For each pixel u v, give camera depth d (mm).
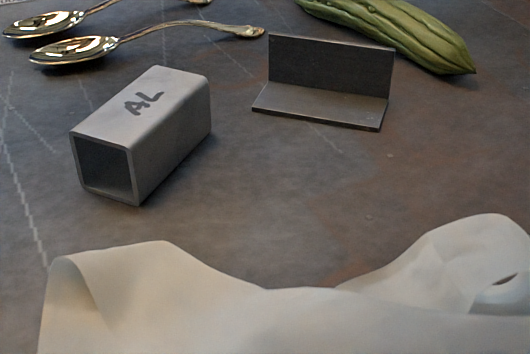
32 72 457
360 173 359
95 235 319
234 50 483
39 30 508
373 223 325
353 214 331
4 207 337
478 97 425
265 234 319
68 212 333
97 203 339
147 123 328
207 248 311
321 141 385
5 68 462
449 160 368
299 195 343
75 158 335
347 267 300
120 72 456
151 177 338
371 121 395
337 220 327
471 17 529
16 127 399
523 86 436
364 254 307
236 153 375
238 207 336
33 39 494
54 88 438
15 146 382
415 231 320
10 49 487
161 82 363
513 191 345
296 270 299
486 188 347
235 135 390
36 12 543
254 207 336
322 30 510
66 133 393
